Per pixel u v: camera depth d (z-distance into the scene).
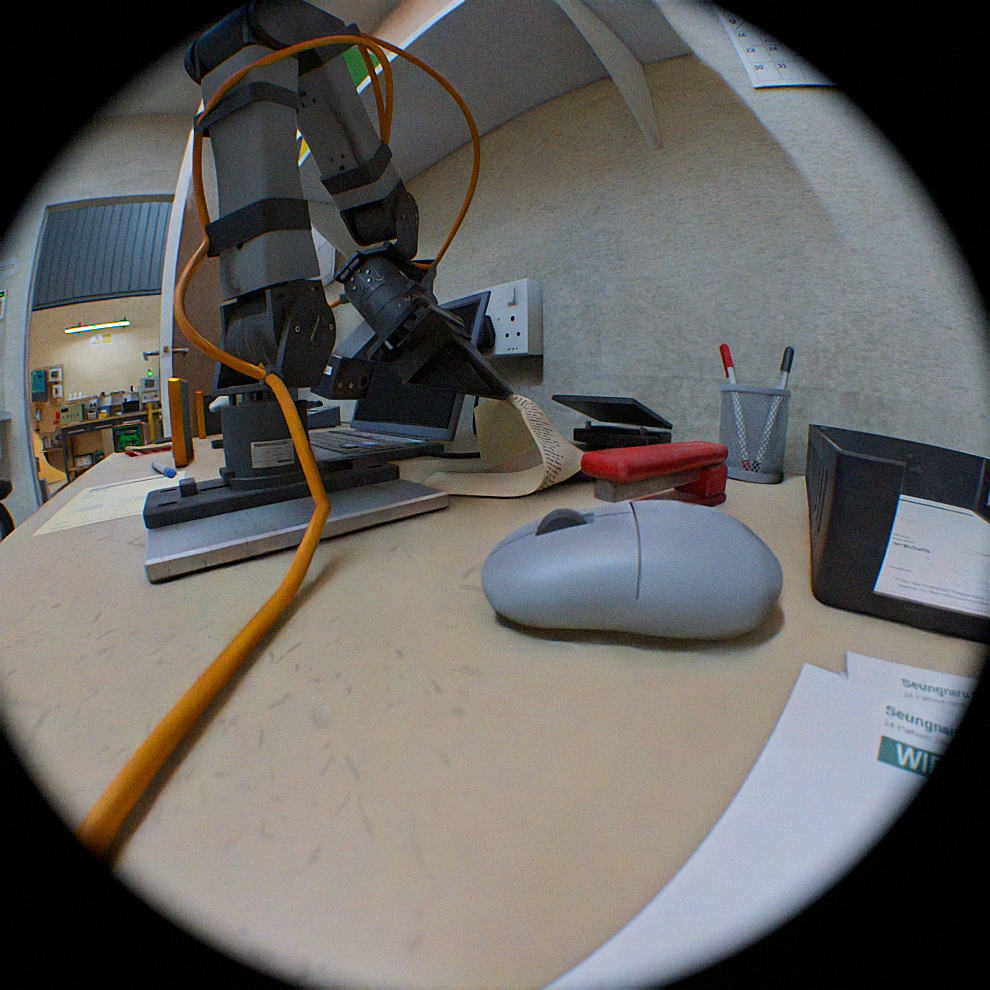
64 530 0.186
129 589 0.129
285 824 0.050
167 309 0.856
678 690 0.089
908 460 0.247
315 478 0.176
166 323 0.866
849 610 0.107
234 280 0.205
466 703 0.091
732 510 0.247
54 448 3.729
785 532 0.197
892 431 0.275
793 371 0.361
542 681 0.099
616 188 0.466
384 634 0.122
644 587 0.102
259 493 0.221
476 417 0.332
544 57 0.363
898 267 0.217
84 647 0.084
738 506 0.255
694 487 0.257
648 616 0.103
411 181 0.809
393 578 0.163
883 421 0.283
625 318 0.517
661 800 0.057
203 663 0.095
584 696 0.092
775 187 0.301
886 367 0.267
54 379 3.565
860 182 0.209
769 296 0.360
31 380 3.219
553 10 0.248
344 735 0.078
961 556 0.108
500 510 0.258
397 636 0.121
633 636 0.117
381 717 0.085
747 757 0.061
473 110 0.528
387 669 0.104
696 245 0.410
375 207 0.323
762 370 0.391
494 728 0.083
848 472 0.101
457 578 0.163
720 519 0.117
